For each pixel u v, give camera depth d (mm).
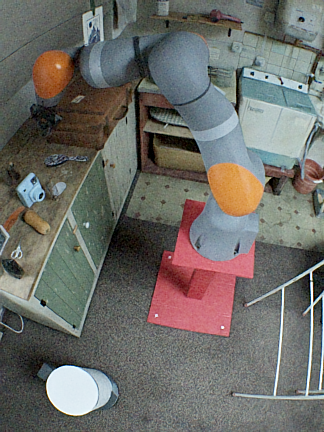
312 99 1839
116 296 1683
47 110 788
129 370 1394
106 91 1354
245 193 726
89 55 569
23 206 1045
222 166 706
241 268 1042
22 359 1335
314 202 2253
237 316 1640
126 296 1689
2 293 904
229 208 765
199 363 1445
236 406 1267
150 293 1713
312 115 1600
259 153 1985
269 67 1820
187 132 1981
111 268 1801
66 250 1177
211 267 1040
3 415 1052
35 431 1039
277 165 2037
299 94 1747
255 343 1526
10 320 1483
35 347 1403
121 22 887
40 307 962
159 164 2320
